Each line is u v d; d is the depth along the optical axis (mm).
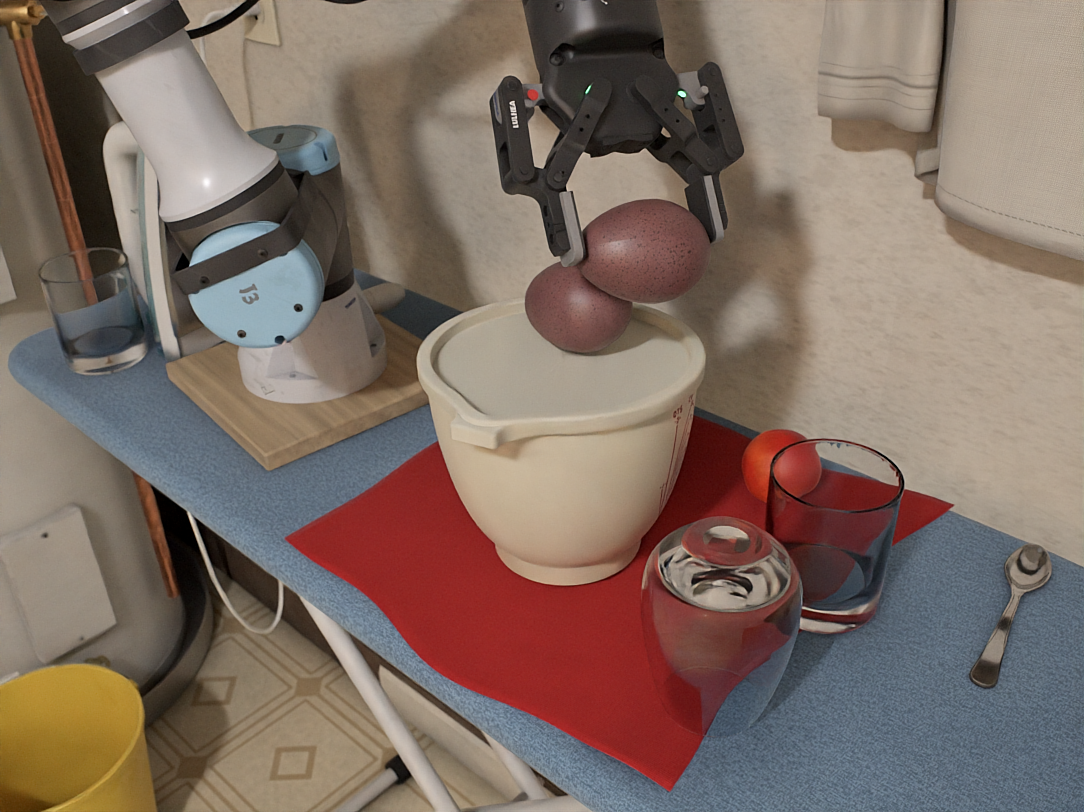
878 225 772
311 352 852
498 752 1079
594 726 583
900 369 809
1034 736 567
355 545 729
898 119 671
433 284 1183
